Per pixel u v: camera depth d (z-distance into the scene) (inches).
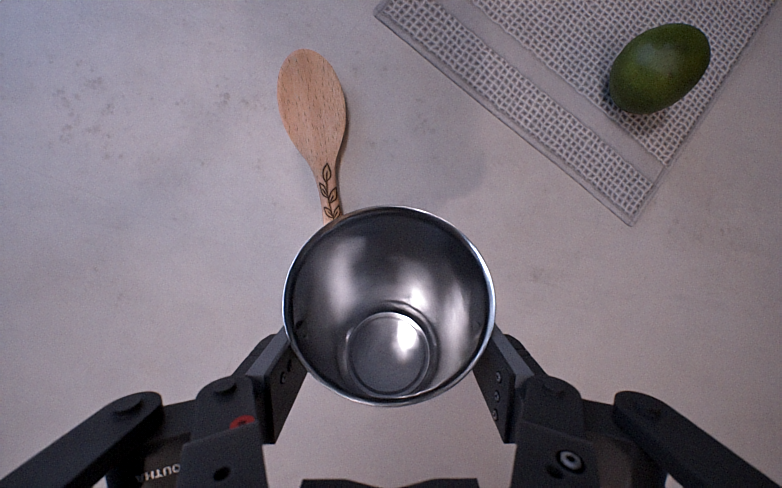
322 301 5.91
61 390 9.98
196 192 10.70
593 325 12.12
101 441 2.32
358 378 7.76
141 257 10.42
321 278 5.48
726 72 13.15
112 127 10.49
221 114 10.91
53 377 9.98
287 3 11.33
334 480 2.11
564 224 12.16
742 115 13.29
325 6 11.48
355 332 8.37
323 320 6.21
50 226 10.15
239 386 2.97
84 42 10.51
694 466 2.16
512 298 11.80
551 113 12.17
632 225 12.35
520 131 12.00
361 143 11.41
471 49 11.92
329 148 10.83
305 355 3.91
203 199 10.72
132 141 10.54
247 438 2.12
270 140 11.05
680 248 12.69
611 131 12.43
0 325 9.87
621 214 12.32
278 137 11.09
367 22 11.63
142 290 10.38
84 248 10.24
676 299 12.57
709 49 9.79
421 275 6.64
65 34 10.46
